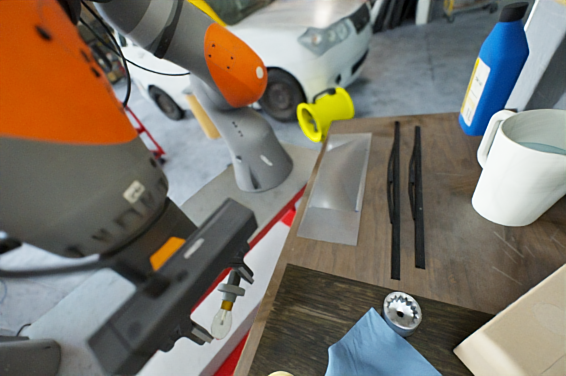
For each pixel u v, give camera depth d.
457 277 0.345
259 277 1.020
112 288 0.655
